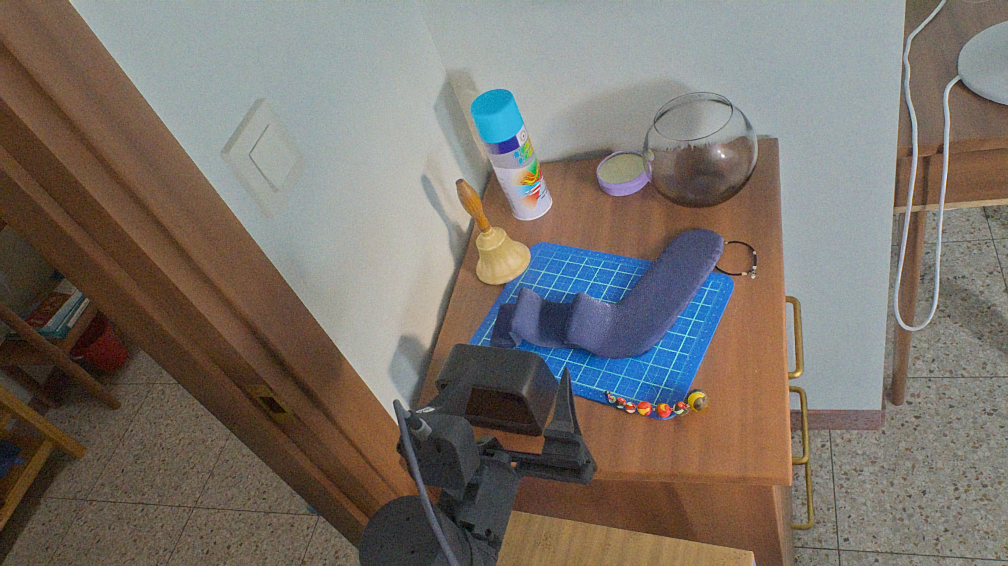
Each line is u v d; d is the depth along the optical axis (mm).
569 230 1103
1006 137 1064
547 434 576
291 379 755
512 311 1014
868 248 1244
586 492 901
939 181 1156
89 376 2314
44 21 514
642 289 969
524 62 1103
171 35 638
